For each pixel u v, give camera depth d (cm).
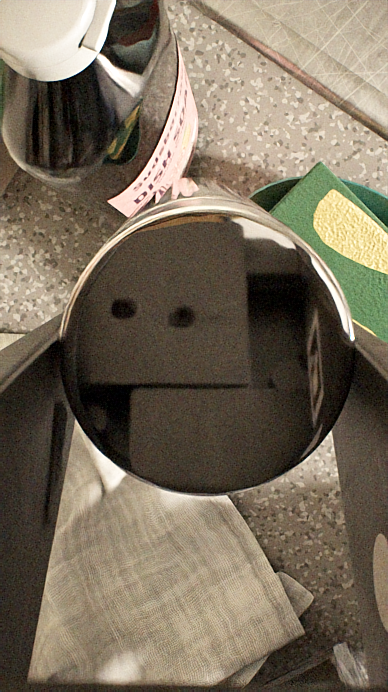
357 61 41.8
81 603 42.0
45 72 21.9
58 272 43.6
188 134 37.9
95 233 43.4
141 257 11.6
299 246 11.6
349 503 12.8
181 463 12.3
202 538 43.3
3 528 9.9
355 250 37.7
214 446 12.3
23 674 11.5
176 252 11.6
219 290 11.7
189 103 36.3
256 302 11.8
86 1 20.5
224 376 12.0
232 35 42.4
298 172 42.5
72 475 43.9
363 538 11.9
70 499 43.6
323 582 43.6
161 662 42.9
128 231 11.5
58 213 43.4
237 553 43.7
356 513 12.3
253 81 42.4
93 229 43.4
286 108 42.4
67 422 13.5
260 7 42.0
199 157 42.8
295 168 42.5
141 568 44.0
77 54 21.6
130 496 43.6
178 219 11.5
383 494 10.6
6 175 43.2
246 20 41.9
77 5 20.5
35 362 11.0
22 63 21.3
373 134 42.2
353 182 40.2
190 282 11.7
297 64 41.9
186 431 12.2
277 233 11.5
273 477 12.4
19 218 43.6
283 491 43.5
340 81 41.8
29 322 43.8
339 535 43.4
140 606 43.5
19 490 10.6
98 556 43.8
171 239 11.5
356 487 12.3
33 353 11.3
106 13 20.9
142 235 11.5
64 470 13.5
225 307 11.8
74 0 20.5
